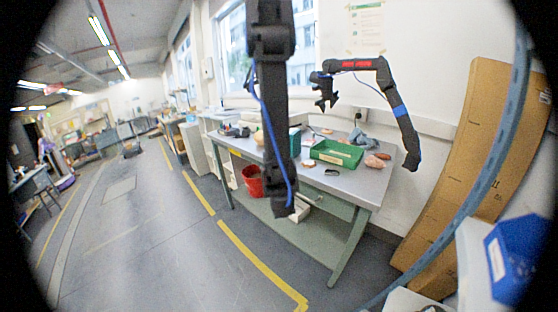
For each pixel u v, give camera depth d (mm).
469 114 325
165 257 889
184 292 684
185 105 3319
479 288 73
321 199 525
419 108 585
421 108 578
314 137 843
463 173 391
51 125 1664
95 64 2551
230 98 1707
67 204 1153
